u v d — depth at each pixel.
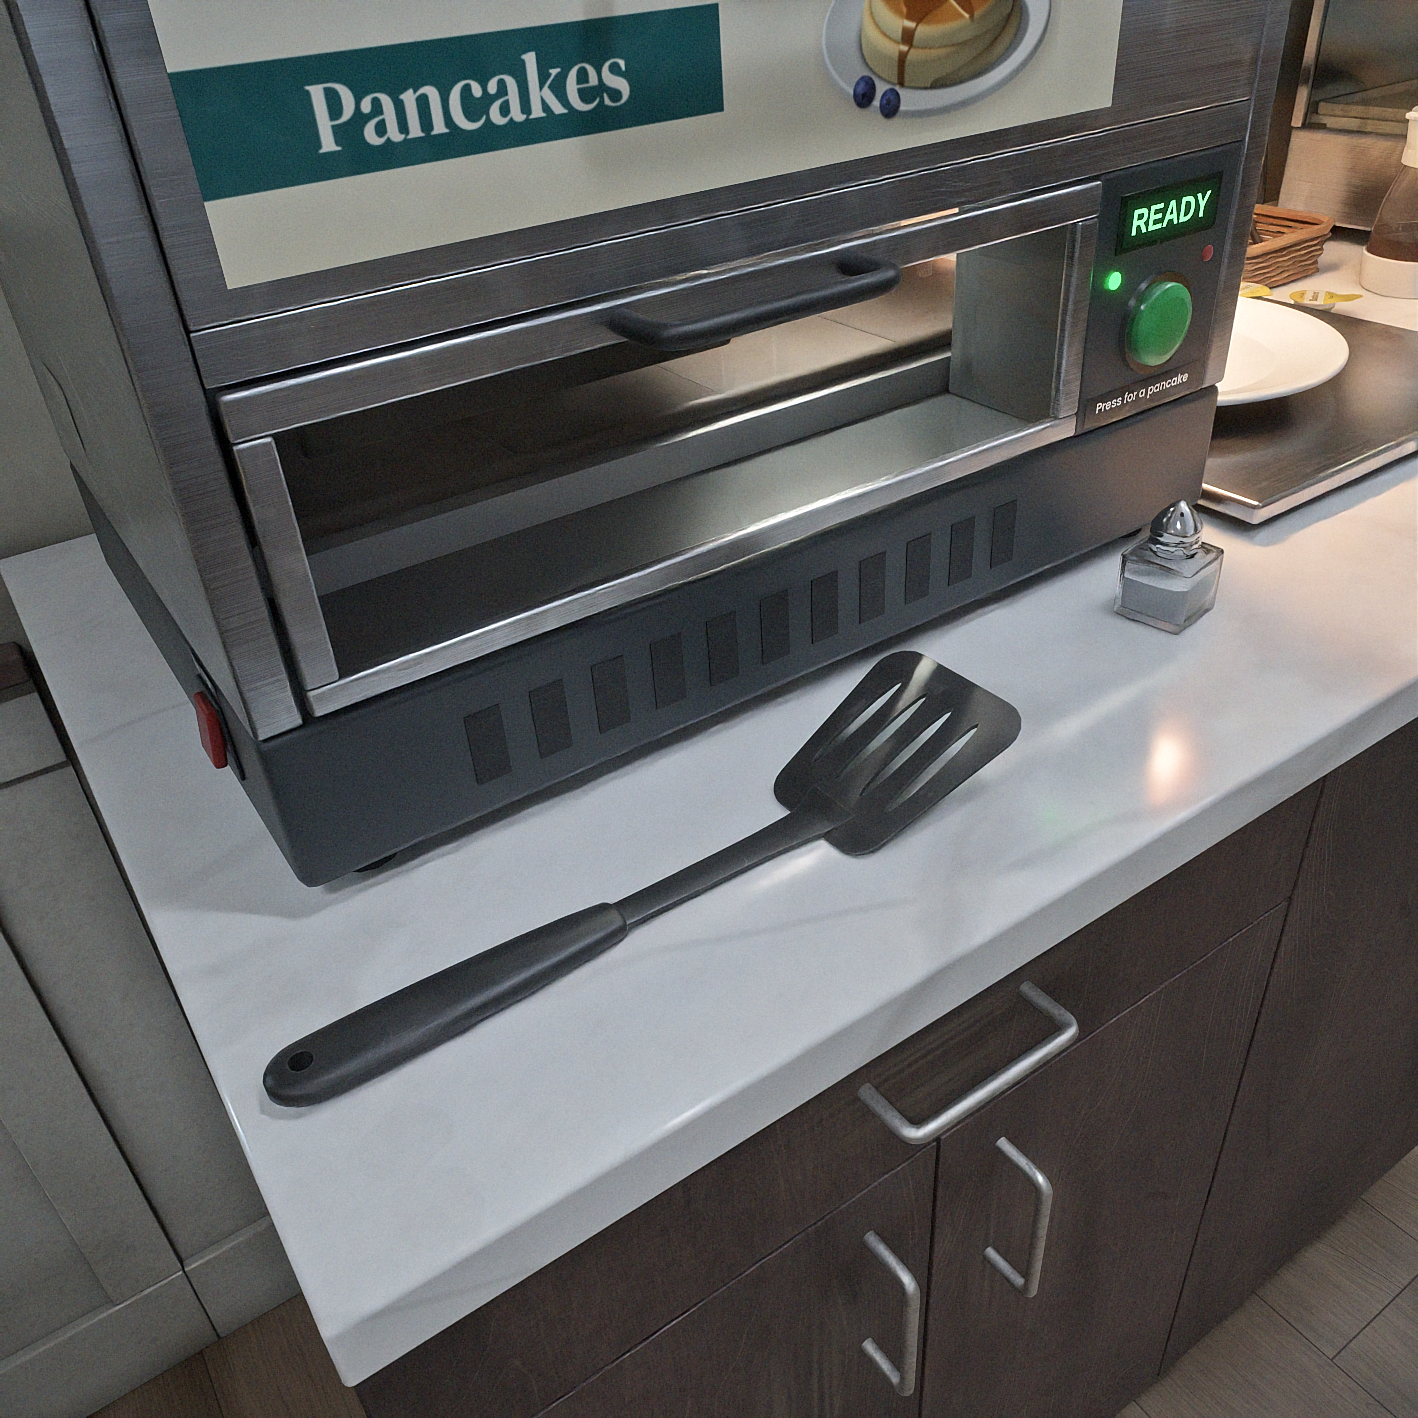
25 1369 1.123
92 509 0.690
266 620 0.430
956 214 0.525
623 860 0.523
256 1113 0.424
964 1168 0.647
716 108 0.440
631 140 0.427
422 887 0.516
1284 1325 1.194
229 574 0.415
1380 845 0.789
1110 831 0.518
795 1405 0.659
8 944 0.936
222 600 0.417
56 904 0.952
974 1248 0.703
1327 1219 1.156
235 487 0.569
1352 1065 0.975
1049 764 0.559
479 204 0.407
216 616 0.419
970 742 0.526
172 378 0.377
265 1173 0.403
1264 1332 1.189
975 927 0.476
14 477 0.807
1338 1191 1.132
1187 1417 1.129
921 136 0.497
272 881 0.526
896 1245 0.642
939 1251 0.677
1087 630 0.654
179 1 0.336
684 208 0.451
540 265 0.429
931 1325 0.717
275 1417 1.182
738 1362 0.598
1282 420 0.818
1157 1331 0.995
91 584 0.778
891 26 0.466
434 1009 0.441
